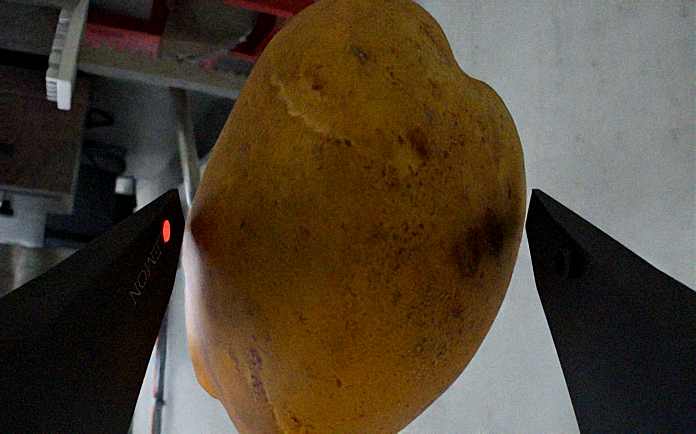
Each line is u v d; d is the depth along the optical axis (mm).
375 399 113
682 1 236
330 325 105
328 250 104
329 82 109
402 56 111
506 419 313
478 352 345
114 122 1190
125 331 102
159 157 1490
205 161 1115
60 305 82
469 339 121
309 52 113
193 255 124
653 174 248
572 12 305
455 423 353
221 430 824
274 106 114
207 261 118
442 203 108
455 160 110
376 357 108
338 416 113
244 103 125
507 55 355
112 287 96
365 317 105
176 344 1204
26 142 820
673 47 241
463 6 405
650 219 246
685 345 70
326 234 104
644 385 80
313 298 105
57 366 80
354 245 104
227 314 116
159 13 554
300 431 117
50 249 1281
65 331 82
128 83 955
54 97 475
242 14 532
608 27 280
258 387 117
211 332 122
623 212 262
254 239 109
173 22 501
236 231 112
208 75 508
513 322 321
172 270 121
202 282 121
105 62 468
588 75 291
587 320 98
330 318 105
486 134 117
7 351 68
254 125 116
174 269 123
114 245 101
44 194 841
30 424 73
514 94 345
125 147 1402
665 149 242
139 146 1385
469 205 111
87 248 100
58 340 80
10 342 69
